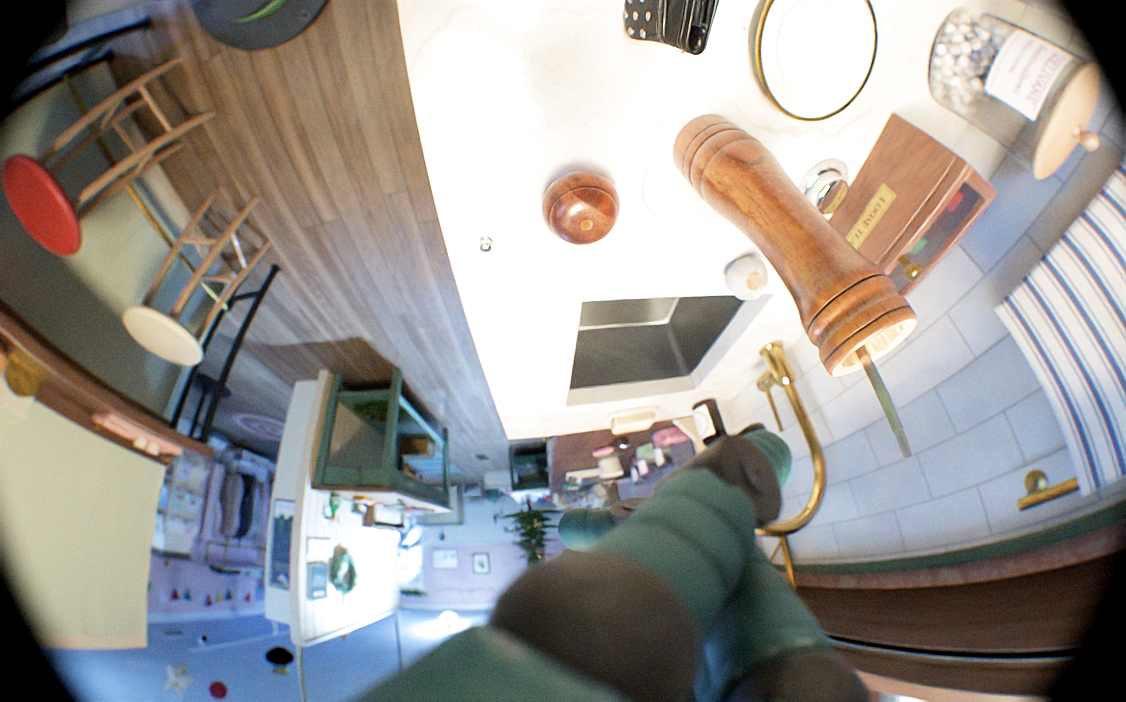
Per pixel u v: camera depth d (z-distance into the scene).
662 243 0.300
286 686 1.131
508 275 0.311
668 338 0.728
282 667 1.332
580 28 0.137
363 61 0.624
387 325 1.677
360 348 1.814
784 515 0.556
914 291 0.282
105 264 0.395
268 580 1.192
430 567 5.276
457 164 0.206
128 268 0.499
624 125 0.196
